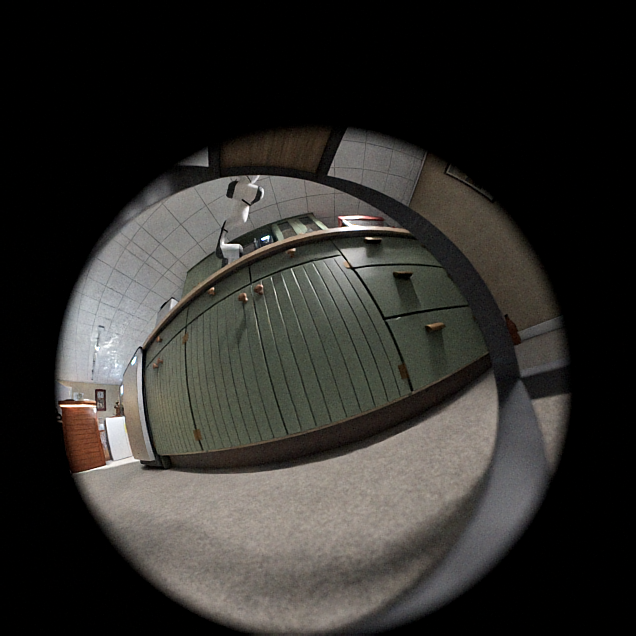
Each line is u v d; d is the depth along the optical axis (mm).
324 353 366
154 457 402
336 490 212
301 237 379
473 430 158
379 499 151
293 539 113
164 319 436
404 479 168
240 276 425
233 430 376
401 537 73
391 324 354
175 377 423
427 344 338
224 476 363
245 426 375
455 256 65
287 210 713
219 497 232
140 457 384
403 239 372
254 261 430
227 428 379
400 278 360
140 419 392
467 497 64
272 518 163
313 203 673
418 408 401
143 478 269
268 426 366
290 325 381
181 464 482
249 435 370
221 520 148
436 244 77
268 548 97
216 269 793
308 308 382
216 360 400
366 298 366
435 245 79
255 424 370
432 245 82
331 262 389
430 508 89
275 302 393
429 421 314
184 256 701
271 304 394
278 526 142
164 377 436
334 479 252
